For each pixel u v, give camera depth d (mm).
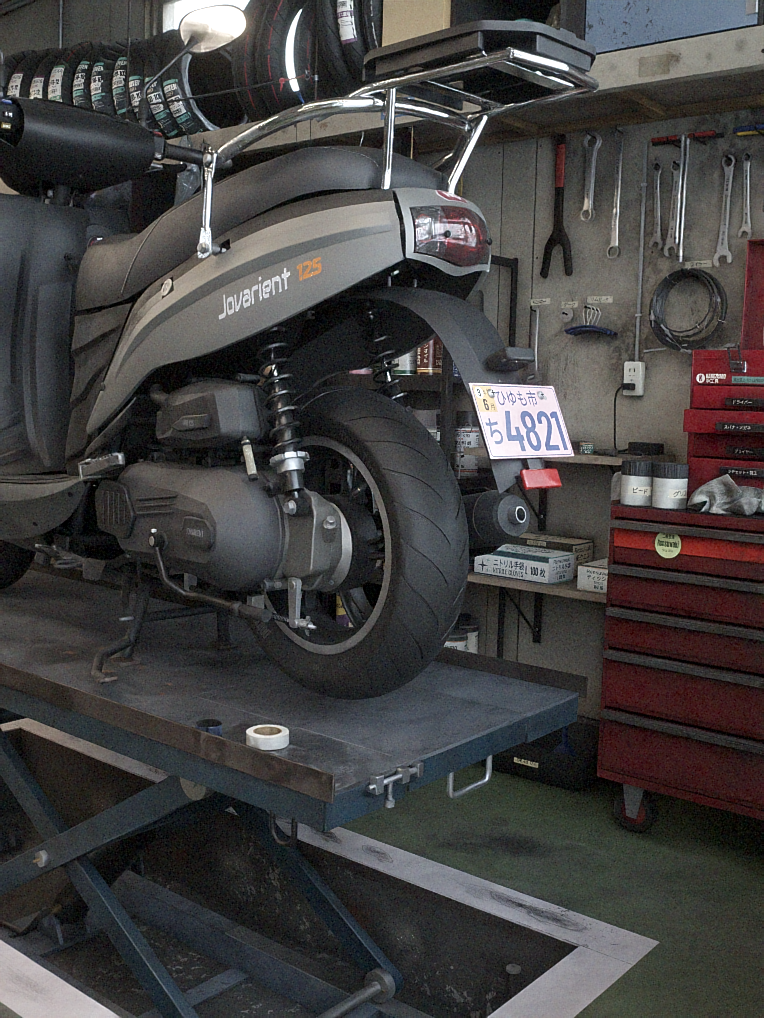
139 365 1681
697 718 2197
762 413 2119
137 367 1686
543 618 2962
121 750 1587
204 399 1553
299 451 1505
